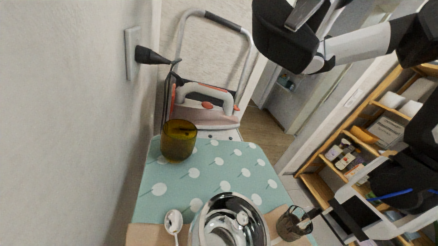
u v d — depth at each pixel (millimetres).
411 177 384
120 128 268
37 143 98
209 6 623
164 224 238
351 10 1921
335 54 446
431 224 1066
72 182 143
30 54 86
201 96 802
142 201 255
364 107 1236
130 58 247
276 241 275
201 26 659
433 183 354
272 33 232
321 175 1840
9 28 74
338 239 497
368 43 401
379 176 441
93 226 204
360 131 1261
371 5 1711
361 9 1815
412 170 381
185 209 268
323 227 540
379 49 399
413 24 366
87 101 151
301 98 2495
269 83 3121
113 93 216
